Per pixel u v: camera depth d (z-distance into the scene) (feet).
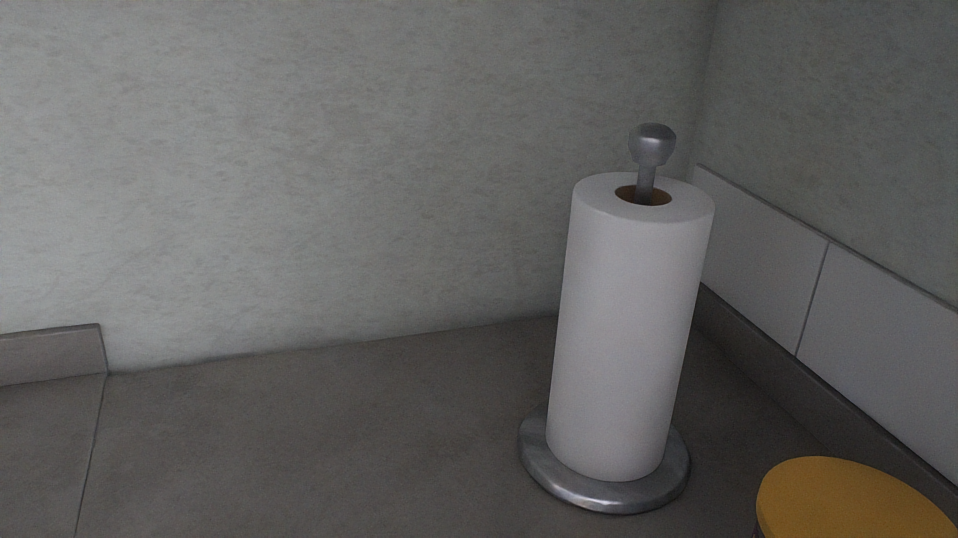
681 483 1.907
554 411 1.927
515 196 2.511
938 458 1.778
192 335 2.364
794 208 2.190
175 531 1.733
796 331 2.198
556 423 1.924
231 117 2.102
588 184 1.751
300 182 2.251
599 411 1.798
